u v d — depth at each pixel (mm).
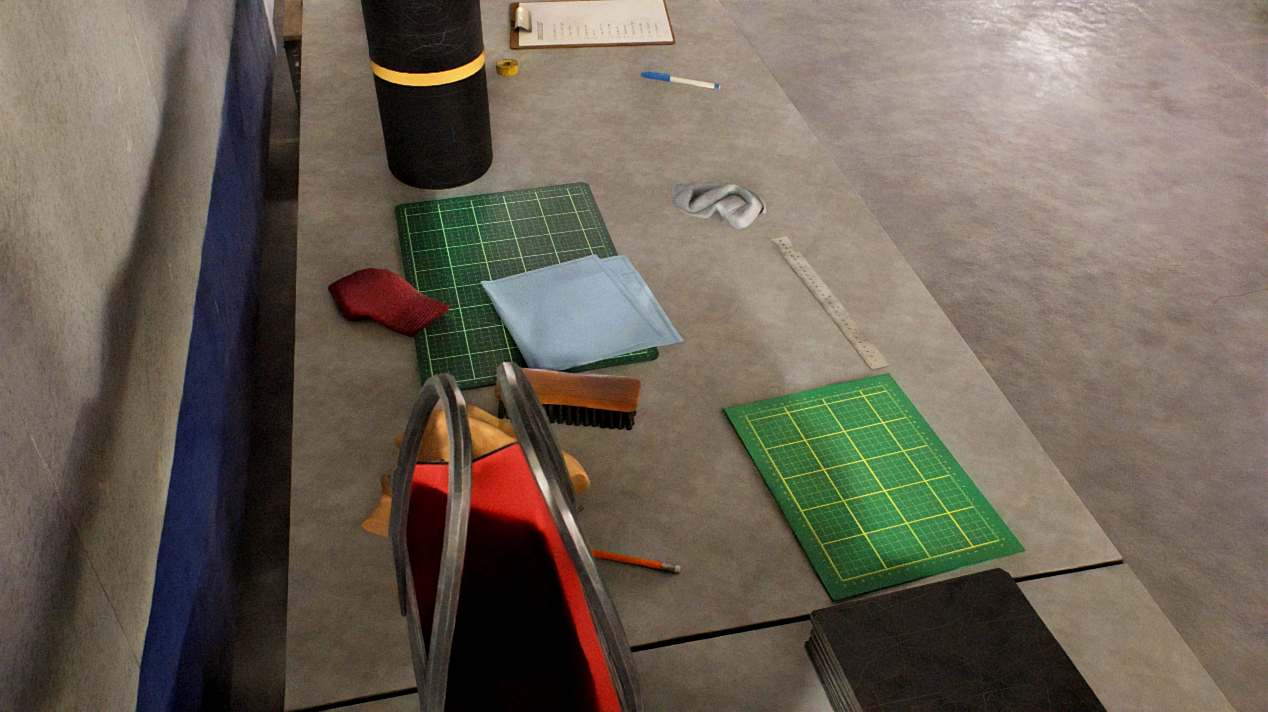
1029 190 3266
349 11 2263
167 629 1605
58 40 1485
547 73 2043
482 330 1444
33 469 1187
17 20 1338
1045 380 2601
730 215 1626
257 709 1923
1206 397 2556
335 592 1117
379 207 1682
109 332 1522
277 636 2040
